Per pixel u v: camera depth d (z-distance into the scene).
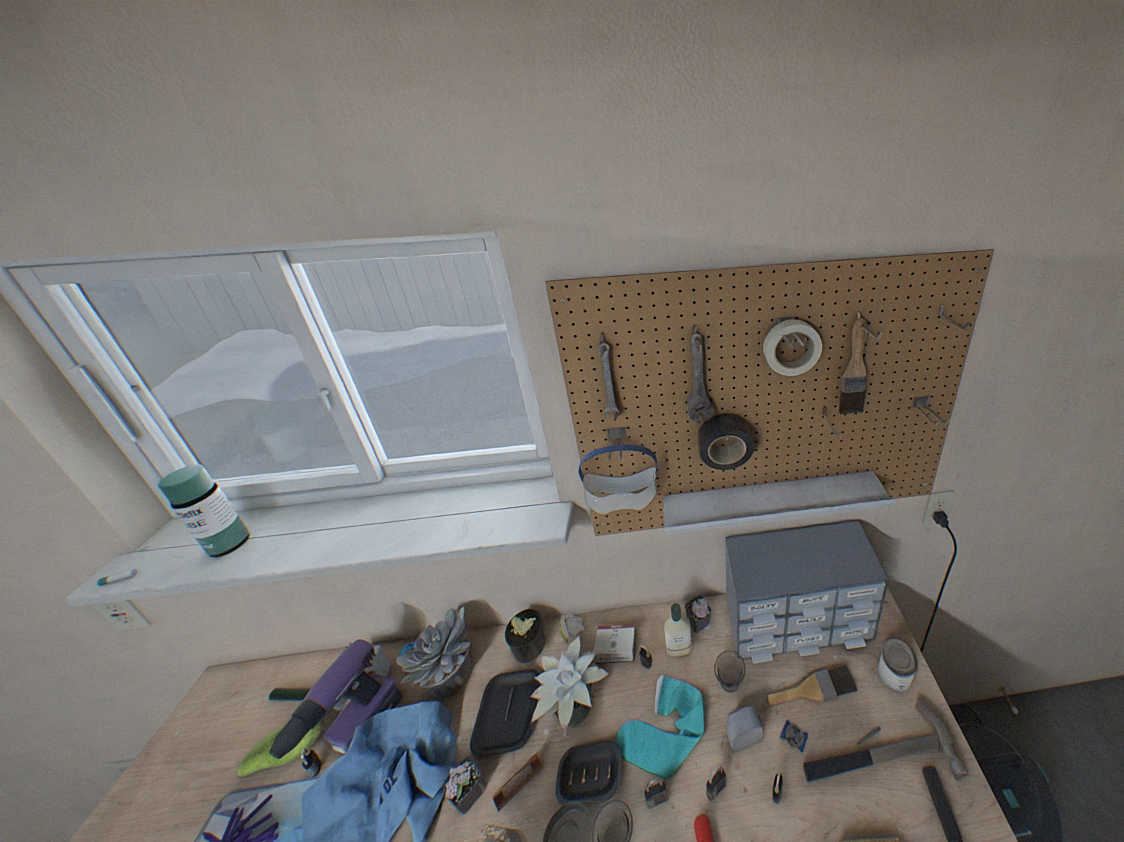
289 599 1.047
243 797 0.885
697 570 1.178
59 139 0.624
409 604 1.102
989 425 1.080
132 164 0.647
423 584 1.079
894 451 1.045
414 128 0.670
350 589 1.057
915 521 1.200
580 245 0.775
